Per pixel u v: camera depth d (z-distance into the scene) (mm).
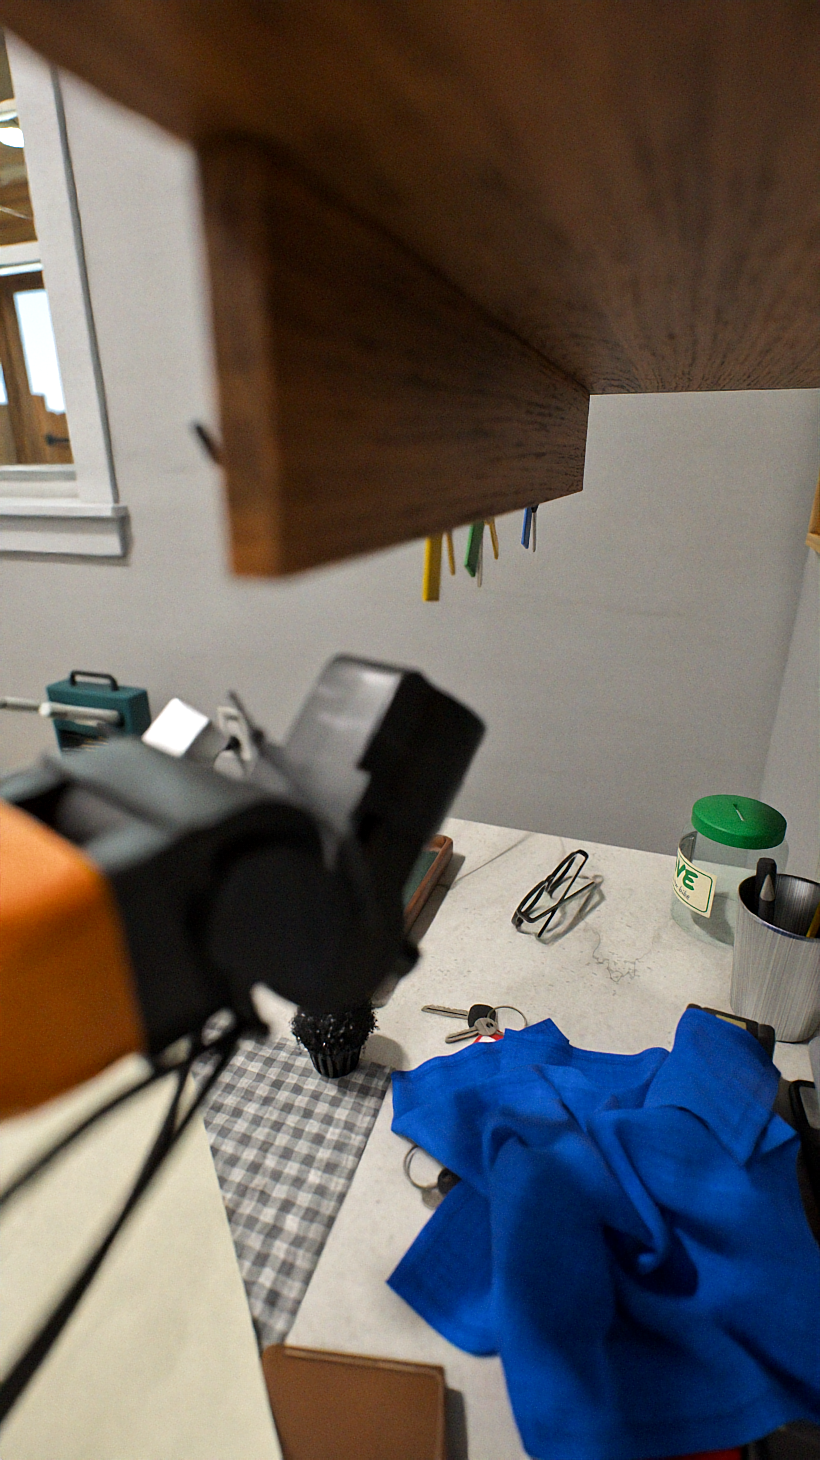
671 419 1078
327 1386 314
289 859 177
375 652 1400
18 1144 444
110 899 144
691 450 1083
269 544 152
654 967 602
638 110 118
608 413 1106
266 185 129
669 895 702
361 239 168
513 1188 360
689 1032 448
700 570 1137
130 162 1234
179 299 1290
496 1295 336
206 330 140
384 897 235
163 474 1431
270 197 131
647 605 1185
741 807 629
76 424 1441
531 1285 337
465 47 100
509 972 597
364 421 182
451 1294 363
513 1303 333
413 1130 441
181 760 196
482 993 574
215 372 142
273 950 180
